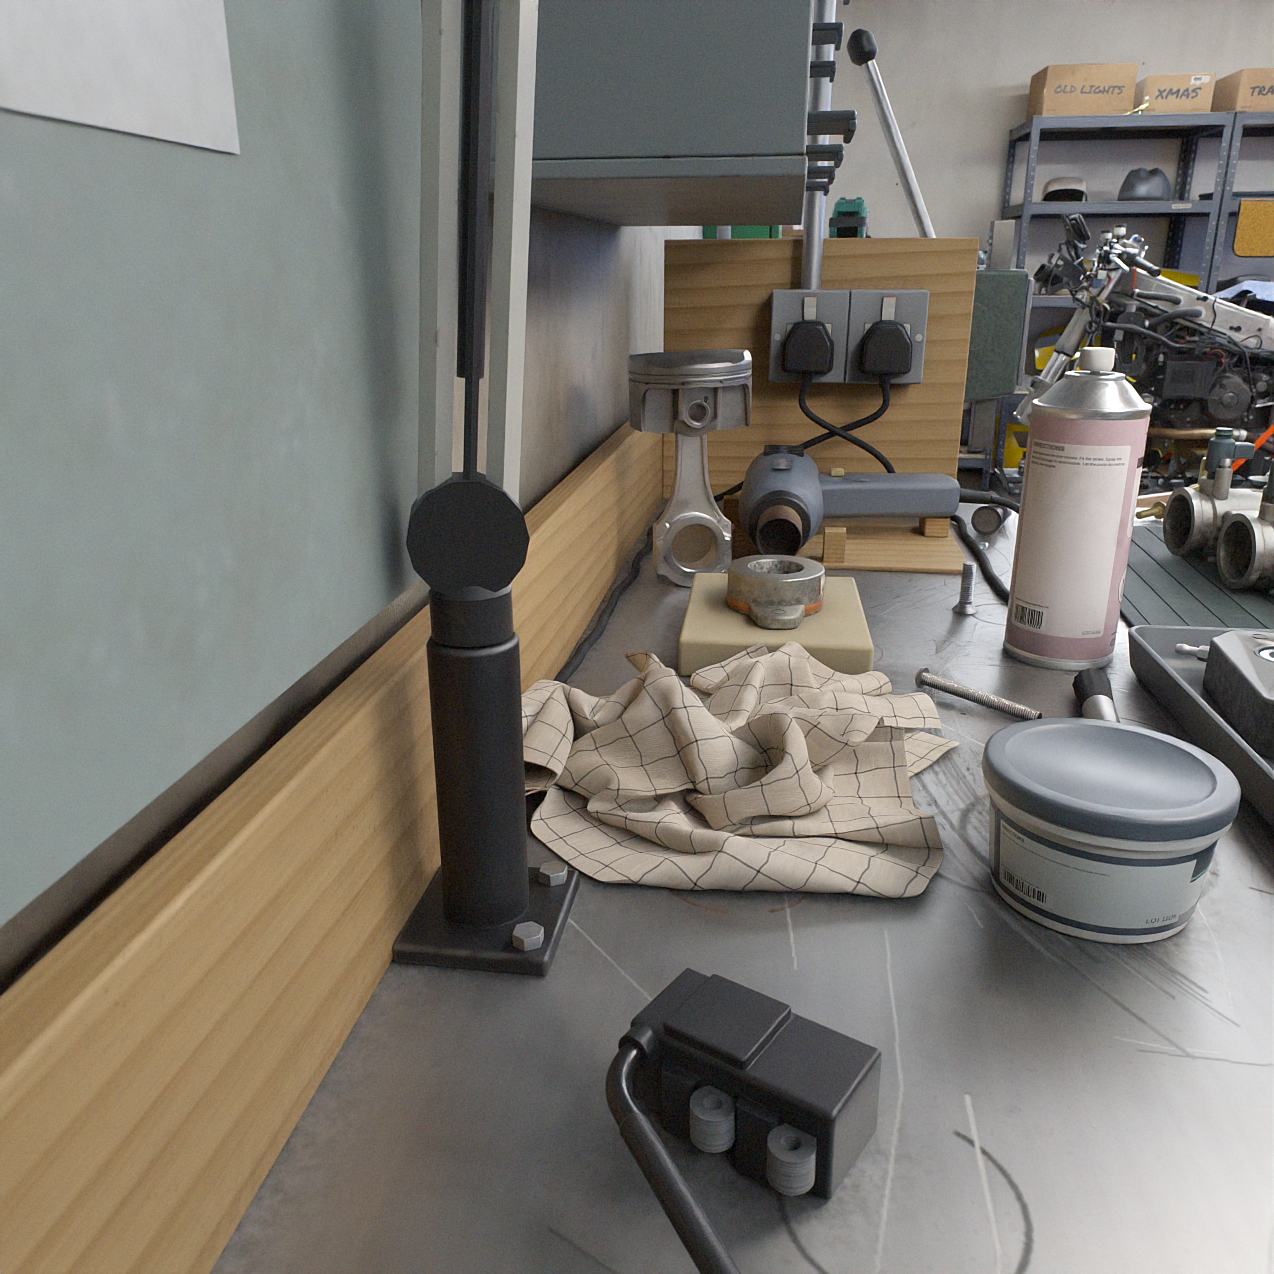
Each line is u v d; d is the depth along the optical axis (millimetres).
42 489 187
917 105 5682
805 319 1025
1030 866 398
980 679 644
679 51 432
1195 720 545
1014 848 403
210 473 241
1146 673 617
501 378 340
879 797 495
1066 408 612
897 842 448
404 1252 271
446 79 310
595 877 430
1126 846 371
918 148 5747
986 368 1299
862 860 426
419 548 346
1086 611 642
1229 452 853
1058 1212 282
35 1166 198
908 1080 327
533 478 703
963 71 5600
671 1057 303
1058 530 633
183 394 229
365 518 331
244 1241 274
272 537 272
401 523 362
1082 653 651
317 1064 322
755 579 670
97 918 236
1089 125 5067
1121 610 759
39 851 190
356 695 358
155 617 222
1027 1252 270
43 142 183
